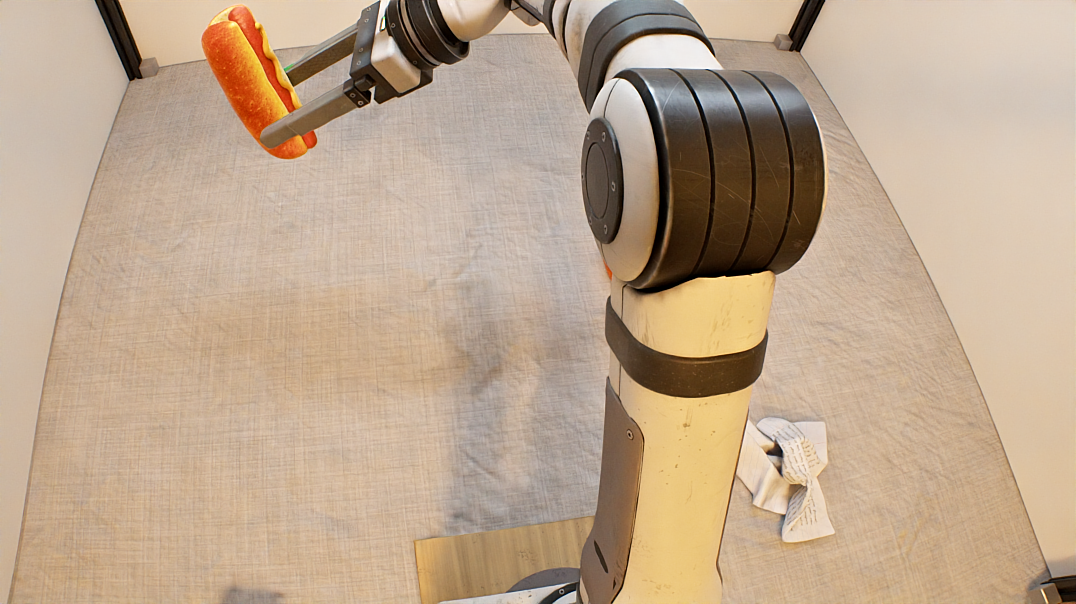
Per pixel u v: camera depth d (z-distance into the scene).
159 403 0.676
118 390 0.675
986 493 0.740
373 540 0.636
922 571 0.675
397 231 0.848
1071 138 0.625
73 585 0.545
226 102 0.947
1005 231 0.760
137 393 0.678
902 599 0.654
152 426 0.660
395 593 0.610
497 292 0.817
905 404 0.801
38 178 0.671
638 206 0.170
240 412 0.688
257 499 0.639
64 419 0.641
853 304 0.881
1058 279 0.672
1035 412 0.720
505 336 0.785
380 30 0.420
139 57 0.942
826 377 0.809
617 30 0.208
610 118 0.179
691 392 0.199
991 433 0.792
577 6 0.230
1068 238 0.650
